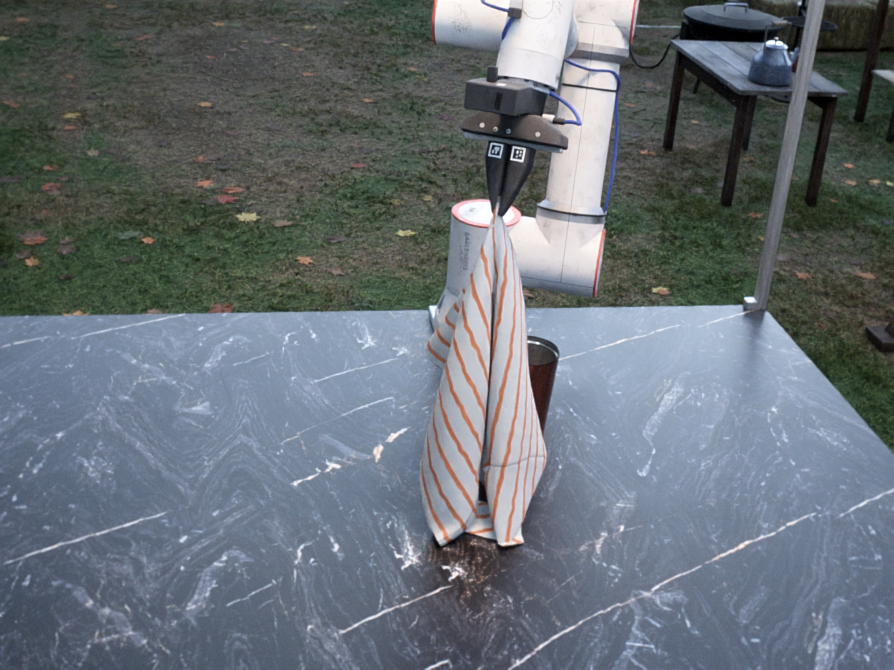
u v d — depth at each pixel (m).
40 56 6.441
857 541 1.528
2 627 1.260
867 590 1.437
